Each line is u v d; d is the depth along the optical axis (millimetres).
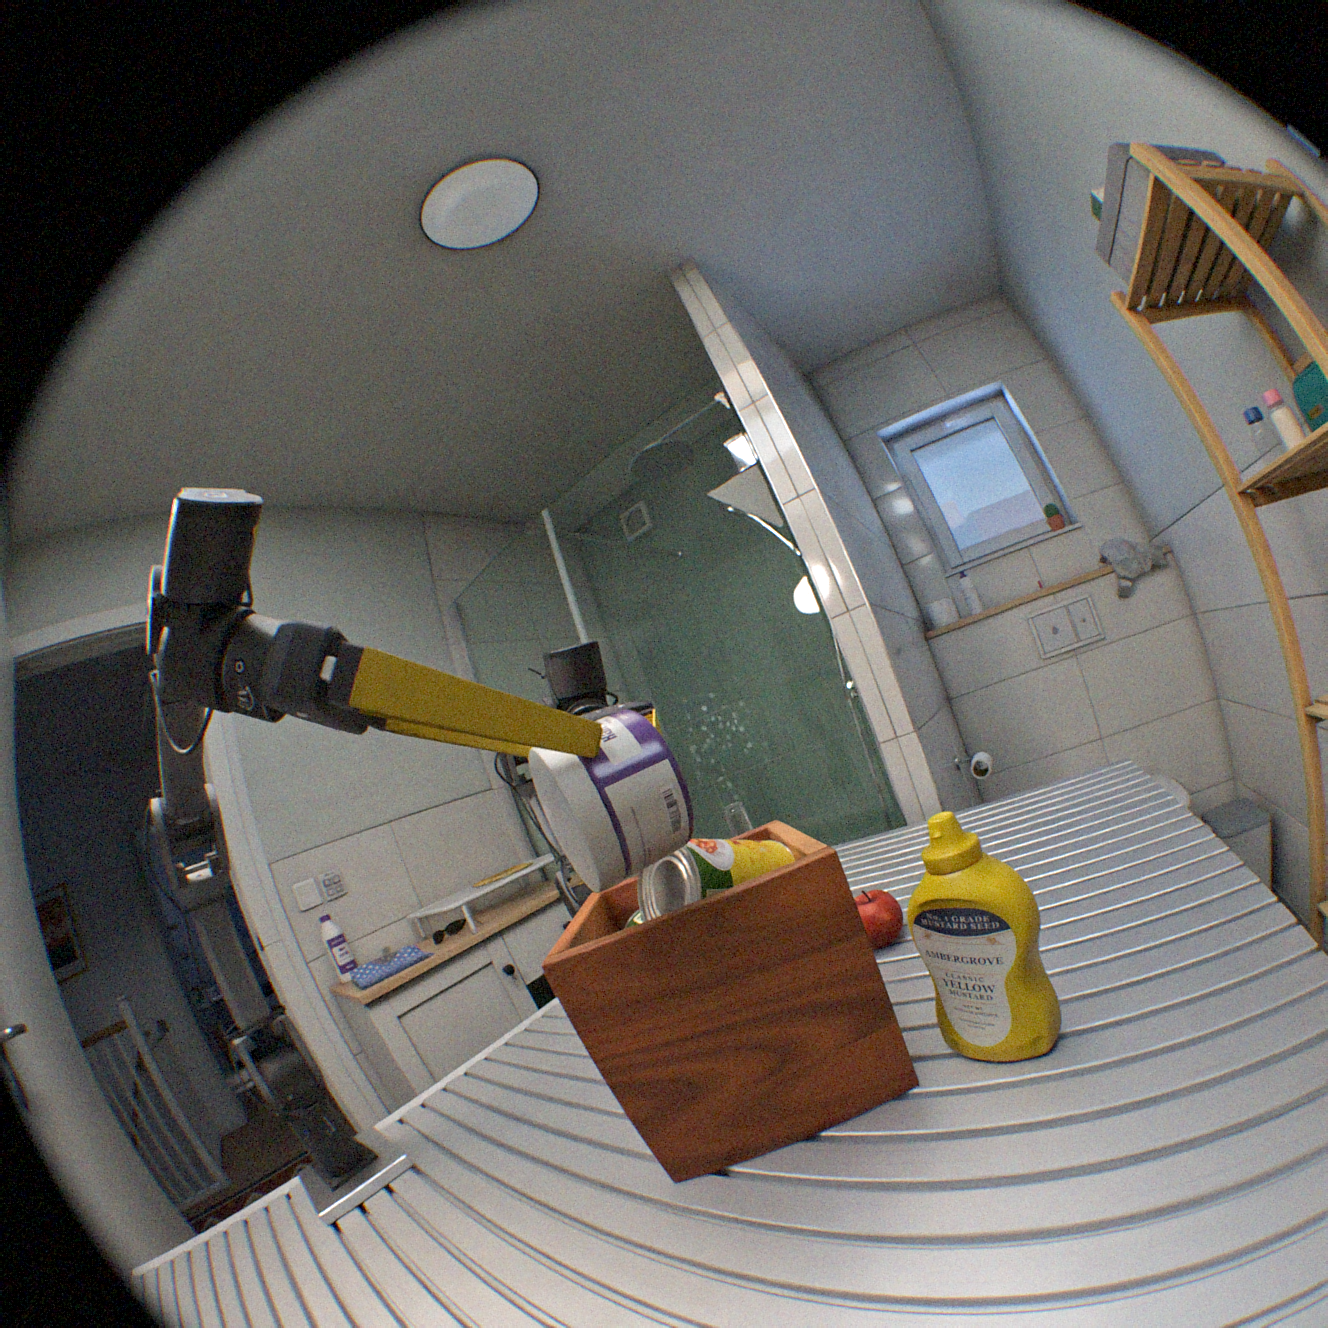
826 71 352
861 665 1143
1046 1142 224
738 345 1067
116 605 542
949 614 1754
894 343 1679
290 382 712
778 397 1130
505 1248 236
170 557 112
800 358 1744
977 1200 206
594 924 399
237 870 882
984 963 306
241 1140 1278
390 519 1579
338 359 769
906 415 1758
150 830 2317
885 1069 324
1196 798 1441
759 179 759
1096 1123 217
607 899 472
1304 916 883
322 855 1148
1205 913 339
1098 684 1539
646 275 1056
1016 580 1753
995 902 294
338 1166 294
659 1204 287
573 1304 183
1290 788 923
